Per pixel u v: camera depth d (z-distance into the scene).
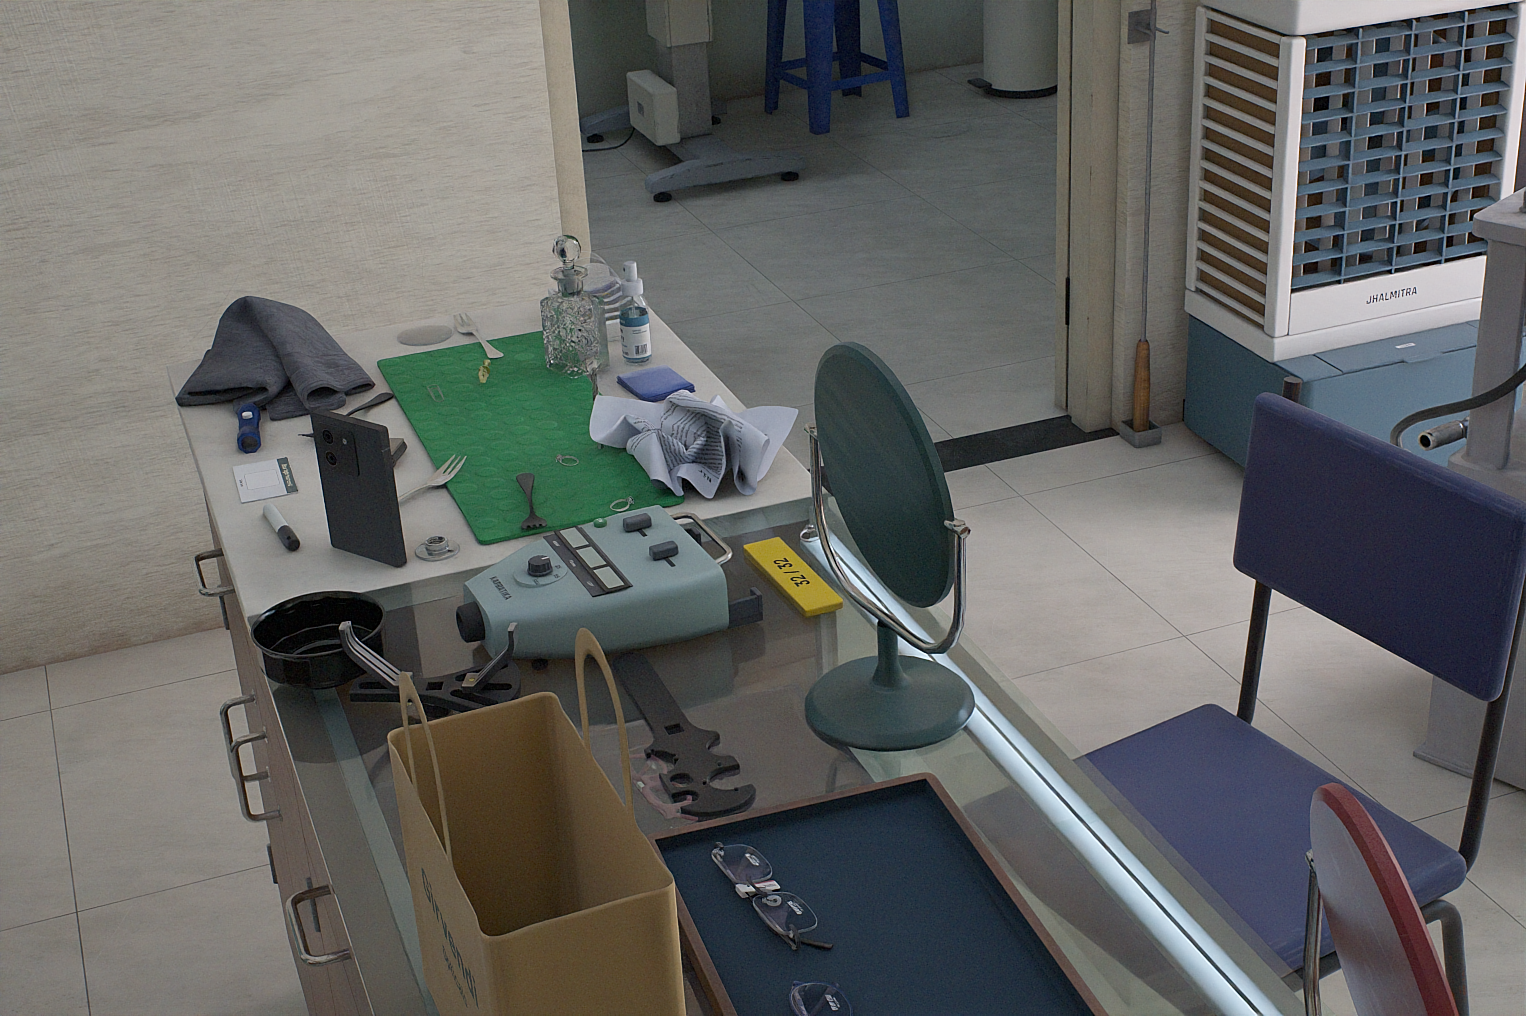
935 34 6.854
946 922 1.381
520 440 2.129
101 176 3.310
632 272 2.267
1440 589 2.141
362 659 1.643
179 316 3.443
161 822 3.150
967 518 3.925
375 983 1.382
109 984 2.807
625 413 2.097
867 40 6.777
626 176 6.002
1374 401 3.814
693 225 5.571
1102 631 3.518
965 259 5.218
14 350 3.370
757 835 1.480
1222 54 3.793
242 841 3.093
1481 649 2.109
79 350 3.407
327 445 1.886
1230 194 3.848
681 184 5.754
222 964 2.833
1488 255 2.784
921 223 5.487
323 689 1.730
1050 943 1.332
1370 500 2.202
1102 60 3.914
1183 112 3.975
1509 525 2.051
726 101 6.679
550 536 1.800
